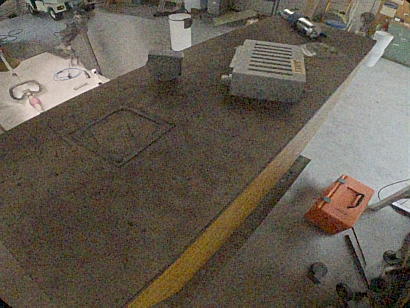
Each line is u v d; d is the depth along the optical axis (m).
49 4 4.930
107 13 5.686
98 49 4.046
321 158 2.366
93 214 0.279
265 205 1.345
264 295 1.495
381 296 1.444
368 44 0.695
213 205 0.292
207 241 0.425
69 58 1.740
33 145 0.354
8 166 0.324
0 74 2.098
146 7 6.002
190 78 0.497
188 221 0.277
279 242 1.764
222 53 0.586
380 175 2.227
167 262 0.243
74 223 0.270
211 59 0.561
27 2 5.580
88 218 0.275
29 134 0.371
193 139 0.371
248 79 0.414
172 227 0.271
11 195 0.291
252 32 0.701
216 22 4.896
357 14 4.248
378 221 1.882
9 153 0.341
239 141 0.371
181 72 0.477
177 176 0.321
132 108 0.419
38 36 4.650
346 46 0.665
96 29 4.806
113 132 0.378
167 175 0.322
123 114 0.410
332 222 1.679
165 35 4.509
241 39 0.657
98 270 0.233
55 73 2.074
